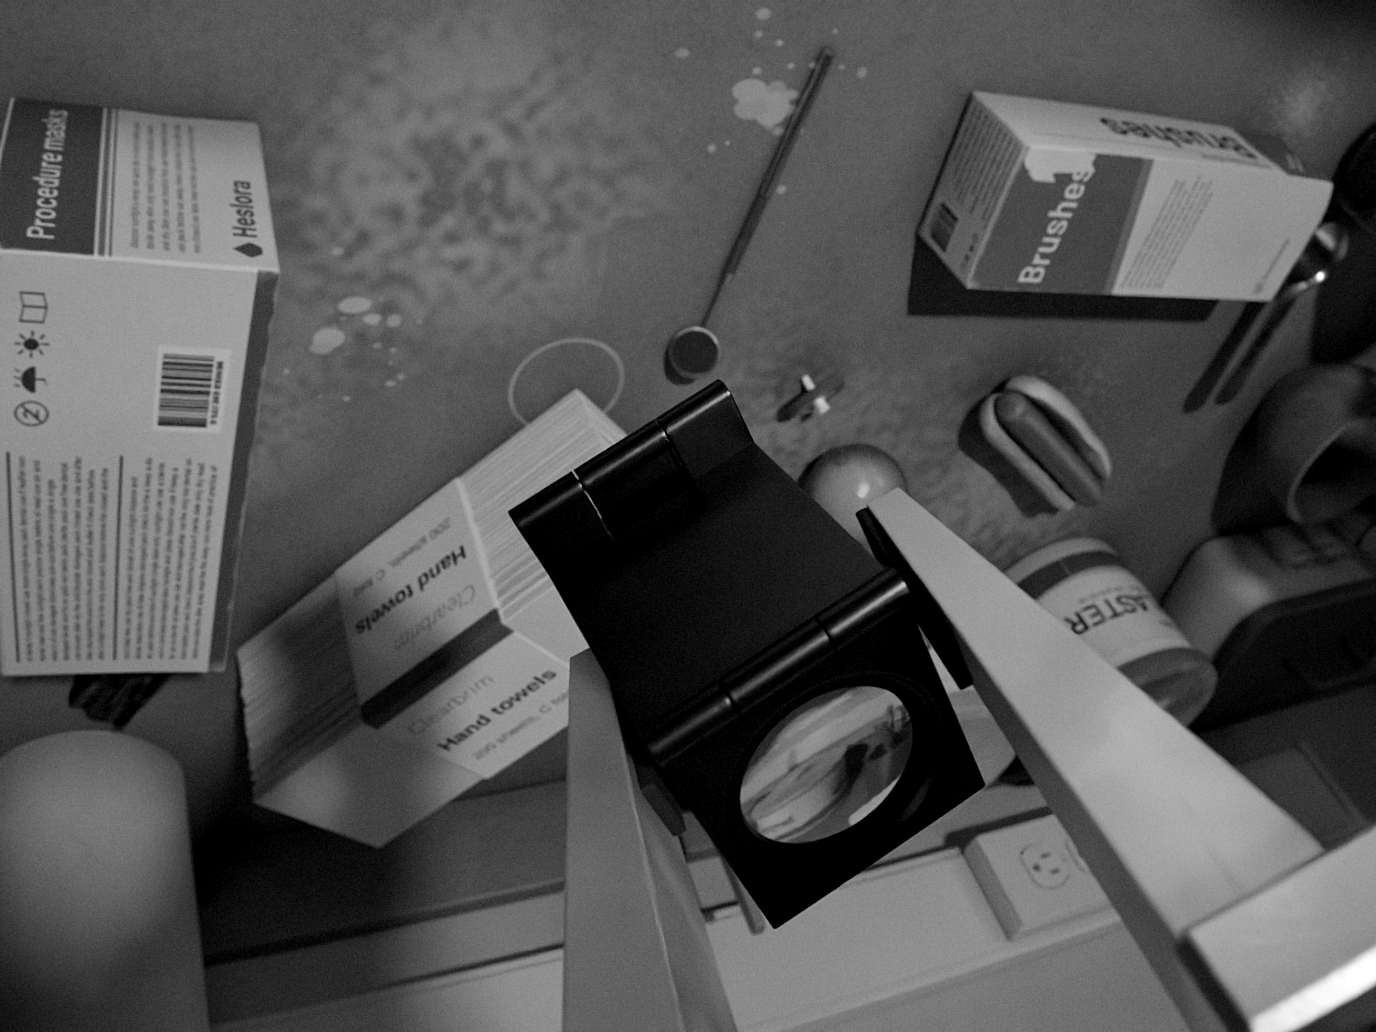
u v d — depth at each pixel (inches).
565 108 17.40
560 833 29.87
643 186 18.89
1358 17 21.36
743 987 27.34
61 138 13.78
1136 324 25.82
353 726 20.37
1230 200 21.05
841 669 5.85
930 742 6.42
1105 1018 29.61
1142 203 20.33
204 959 25.86
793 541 6.28
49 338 12.87
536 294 19.69
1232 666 32.99
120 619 16.33
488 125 17.16
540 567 19.80
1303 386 28.24
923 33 18.55
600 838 5.27
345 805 21.90
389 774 21.66
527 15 16.13
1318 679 36.51
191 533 15.68
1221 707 34.93
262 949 26.40
